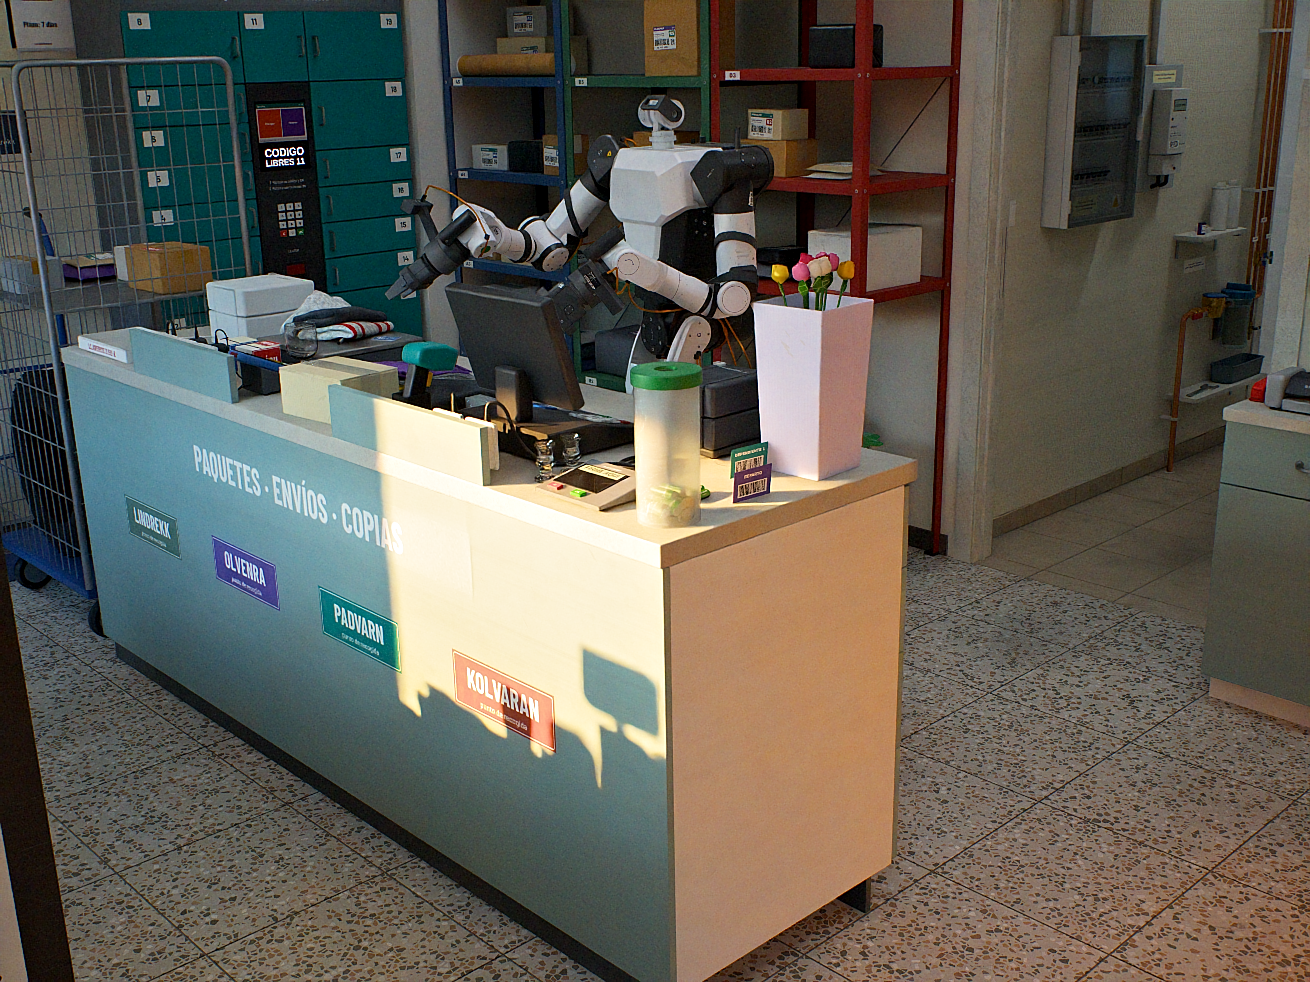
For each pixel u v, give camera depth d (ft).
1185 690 12.197
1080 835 9.997
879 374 15.672
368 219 17.587
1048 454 16.570
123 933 9.097
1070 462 16.959
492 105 18.402
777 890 8.412
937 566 15.222
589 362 17.695
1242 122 18.201
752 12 15.854
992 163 14.061
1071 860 9.694
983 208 14.206
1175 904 9.176
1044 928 8.954
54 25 15.823
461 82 17.483
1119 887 9.373
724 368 8.903
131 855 9.990
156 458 11.420
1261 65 18.240
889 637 8.677
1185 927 8.935
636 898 7.948
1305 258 12.030
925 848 9.875
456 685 8.842
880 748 8.859
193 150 15.873
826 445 8.091
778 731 8.100
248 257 13.739
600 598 7.586
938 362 15.036
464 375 10.771
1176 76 16.491
